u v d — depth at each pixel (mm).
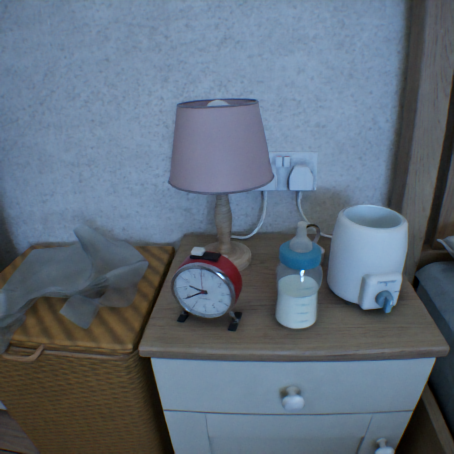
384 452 522
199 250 475
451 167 637
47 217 822
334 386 489
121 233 827
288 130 692
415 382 479
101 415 620
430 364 460
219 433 563
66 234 840
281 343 473
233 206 776
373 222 566
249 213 781
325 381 485
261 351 462
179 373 496
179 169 544
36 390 601
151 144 724
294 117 679
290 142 703
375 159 705
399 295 554
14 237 856
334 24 593
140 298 617
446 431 497
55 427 665
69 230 834
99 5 599
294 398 466
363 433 543
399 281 490
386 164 708
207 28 613
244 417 536
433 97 561
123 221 812
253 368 480
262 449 592
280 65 636
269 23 602
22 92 684
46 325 551
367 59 616
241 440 582
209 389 508
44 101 692
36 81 672
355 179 728
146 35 624
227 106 492
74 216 815
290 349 462
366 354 451
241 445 590
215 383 500
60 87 677
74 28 621
